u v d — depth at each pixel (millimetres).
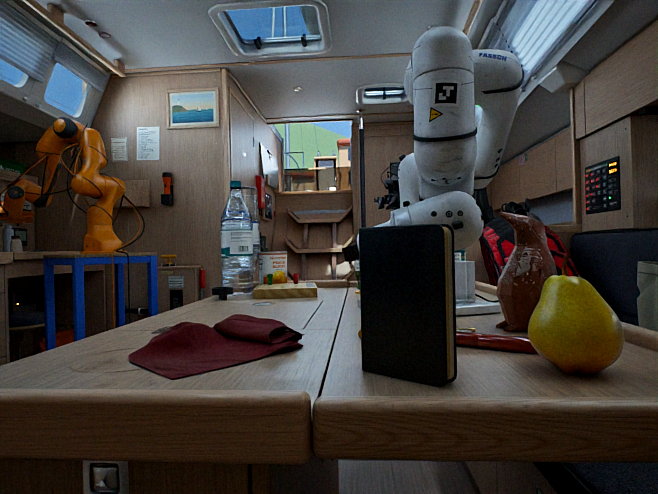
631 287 1483
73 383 410
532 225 617
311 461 640
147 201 2742
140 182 2771
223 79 2734
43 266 2246
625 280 1518
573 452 280
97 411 305
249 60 2645
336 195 4248
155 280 2192
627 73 1571
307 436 296
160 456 301
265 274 1294
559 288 405
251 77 2906
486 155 756
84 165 2130
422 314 386
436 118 557
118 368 461
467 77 561
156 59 2596
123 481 364
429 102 563
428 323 382
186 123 2754
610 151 1724
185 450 300
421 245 386
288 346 532
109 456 304
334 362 467
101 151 2182
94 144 2164
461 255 1233
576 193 1962
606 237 1659
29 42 2105
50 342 2136
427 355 382
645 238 1427
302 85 3071
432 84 560
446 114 553
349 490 1529
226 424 298
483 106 682
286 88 3121
